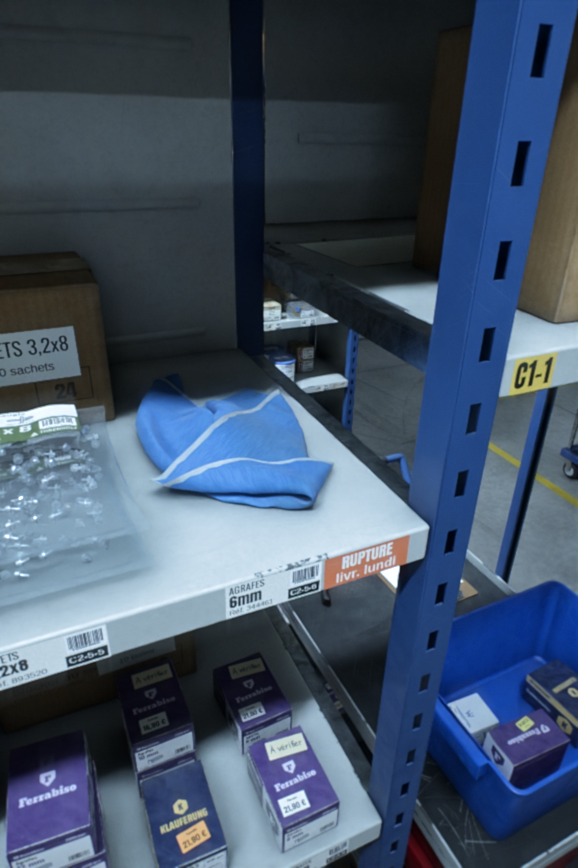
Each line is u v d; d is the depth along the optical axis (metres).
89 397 0.523
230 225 0.665
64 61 0.537
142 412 0.503
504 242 0.350
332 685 1.098
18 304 0.466
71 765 0.489
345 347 2.629
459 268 0.340
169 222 0.636
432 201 0.544
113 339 0.665
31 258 0.555
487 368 0.365
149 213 0.624
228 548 0.386
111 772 0.618
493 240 0.323
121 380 0.626
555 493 3.268
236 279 0.696
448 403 0.371
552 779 0.766
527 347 0.387
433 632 0.500
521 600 1.072
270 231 0.762
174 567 0.369
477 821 0.880
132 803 0.590
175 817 0.538
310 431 0.533
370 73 0.656
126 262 0.636
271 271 0.640
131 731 0.565
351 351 2.520
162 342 0.692
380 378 4.674
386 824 0.583
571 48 0.381
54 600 0.342
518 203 0.319
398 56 0.660
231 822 0.576
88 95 0.556
